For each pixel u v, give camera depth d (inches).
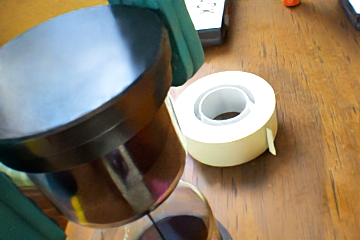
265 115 7.21
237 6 12.50
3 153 2.36
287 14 11.62
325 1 11.97
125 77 2.62
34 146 2.31
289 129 7.85
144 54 2.82
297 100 8.51
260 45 10.46
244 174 7.11
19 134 2.29
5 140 2.28
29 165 2.52
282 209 6.41
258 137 7.10
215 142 6.84
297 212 6.32
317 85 8.82
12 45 3.32
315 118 7.99
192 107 7.68
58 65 2.89
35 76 2.82
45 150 2.35
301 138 7.61
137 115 2.73
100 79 2.64
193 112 7.63
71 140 2.38
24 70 2.92
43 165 2.52
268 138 7.15
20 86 2.74
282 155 7.34
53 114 2.40
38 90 2.66
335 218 6.12
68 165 2.56
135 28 3.17
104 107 2.41
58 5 33.40
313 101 8.41
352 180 6.65
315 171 6.93
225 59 10.17
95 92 2.53
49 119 2.37
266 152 7.46
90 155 2.59
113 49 2.95
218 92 8.09
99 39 3.12
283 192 6.68
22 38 3.40
